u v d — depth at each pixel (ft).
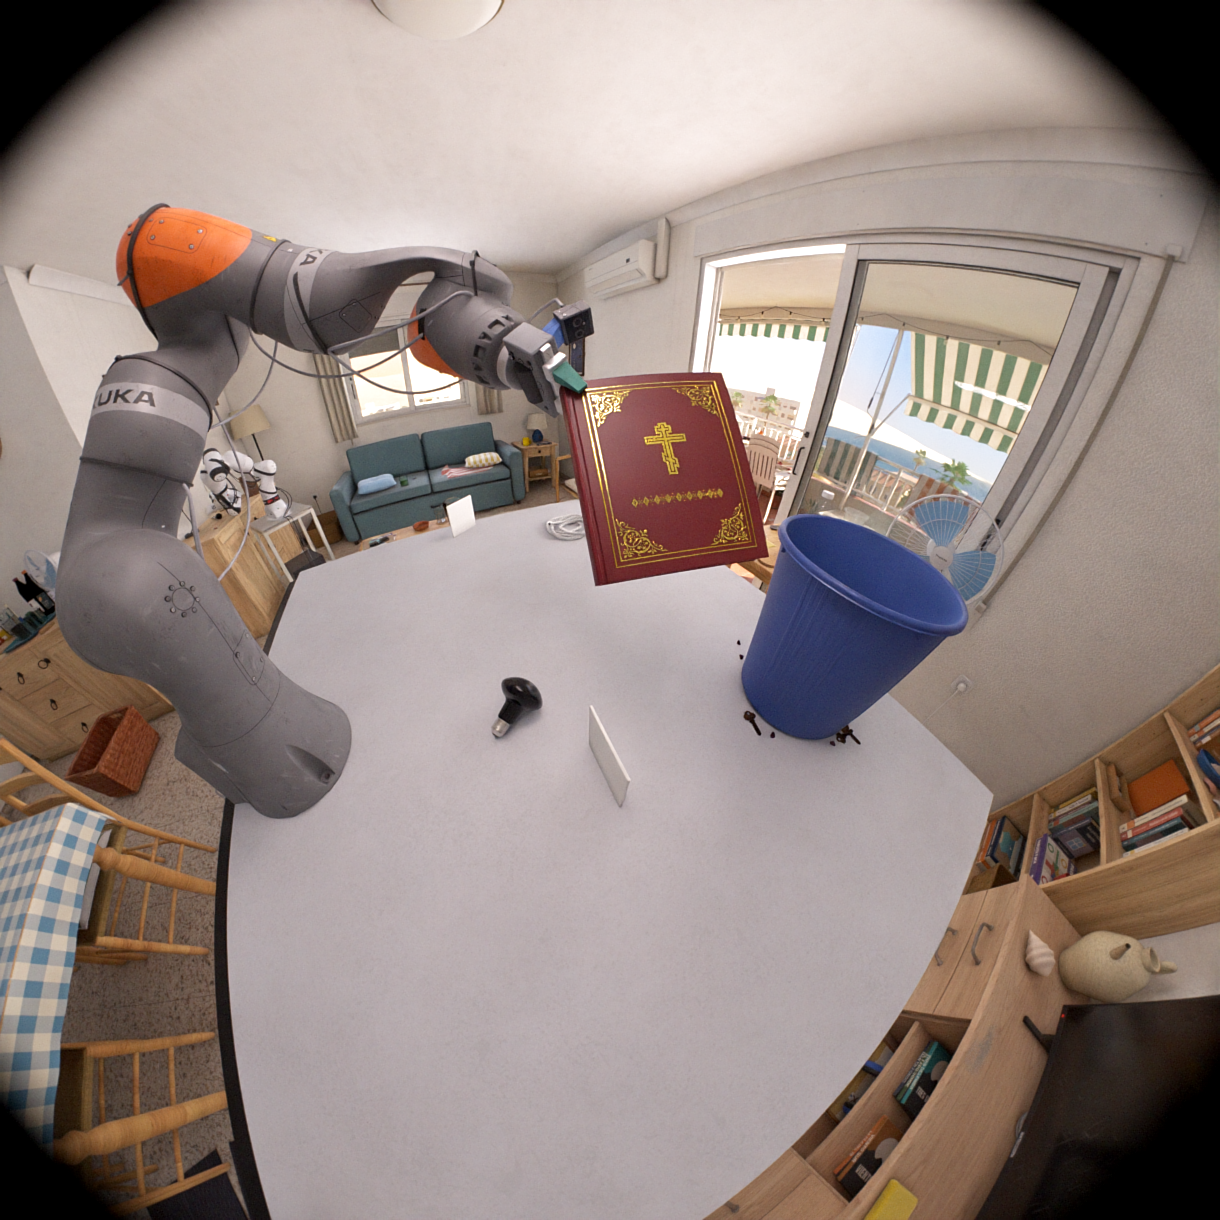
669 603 2.558
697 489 0.973
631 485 0.964
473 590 2.601
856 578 1.667
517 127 1.632
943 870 0.975
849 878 1.060
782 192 2.306
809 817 1.310
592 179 2.854
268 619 5.491
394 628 2.222
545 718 1.742
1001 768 2.638
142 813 2.245
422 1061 0.541
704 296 4.581
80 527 0.357
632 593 2.638
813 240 2.514
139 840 1.964
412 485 8.618
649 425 0.949
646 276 4.930
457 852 1.180
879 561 1.521
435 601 2.479
